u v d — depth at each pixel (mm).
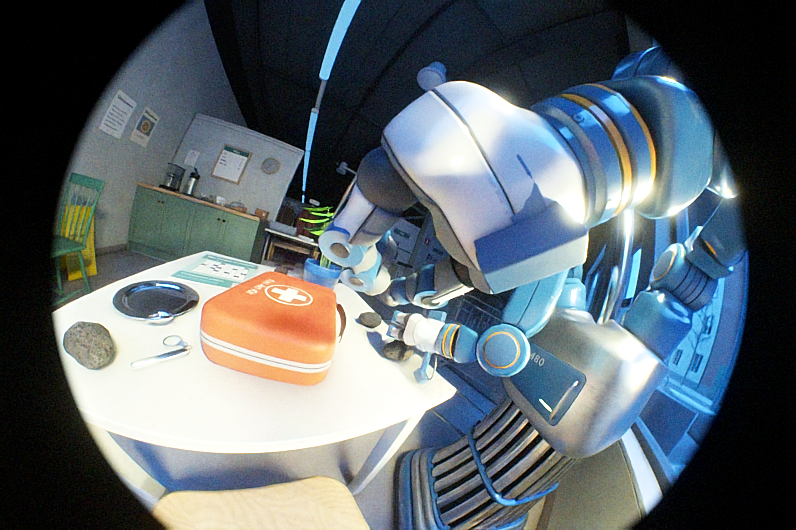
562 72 530
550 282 157
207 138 1086
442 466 346
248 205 1802
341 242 67
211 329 109
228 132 1247
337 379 206
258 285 221
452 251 64
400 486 344
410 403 203
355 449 521
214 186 1410
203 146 1096
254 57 816
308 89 1690
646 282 406
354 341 330
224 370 121
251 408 102
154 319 82
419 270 128
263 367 136
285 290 255
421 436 691
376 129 2655
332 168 5046
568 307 321
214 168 1317
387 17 556
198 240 1171
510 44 488
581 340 206
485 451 285
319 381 174
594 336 186
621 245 226
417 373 251
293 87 1610
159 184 798
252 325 133
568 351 222
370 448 549
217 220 1266
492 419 350
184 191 1036
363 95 1810
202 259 324
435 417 865
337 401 167
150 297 107
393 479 409
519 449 214
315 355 160
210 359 111
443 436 711
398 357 297
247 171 1639
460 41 705
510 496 143
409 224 4754
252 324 134
